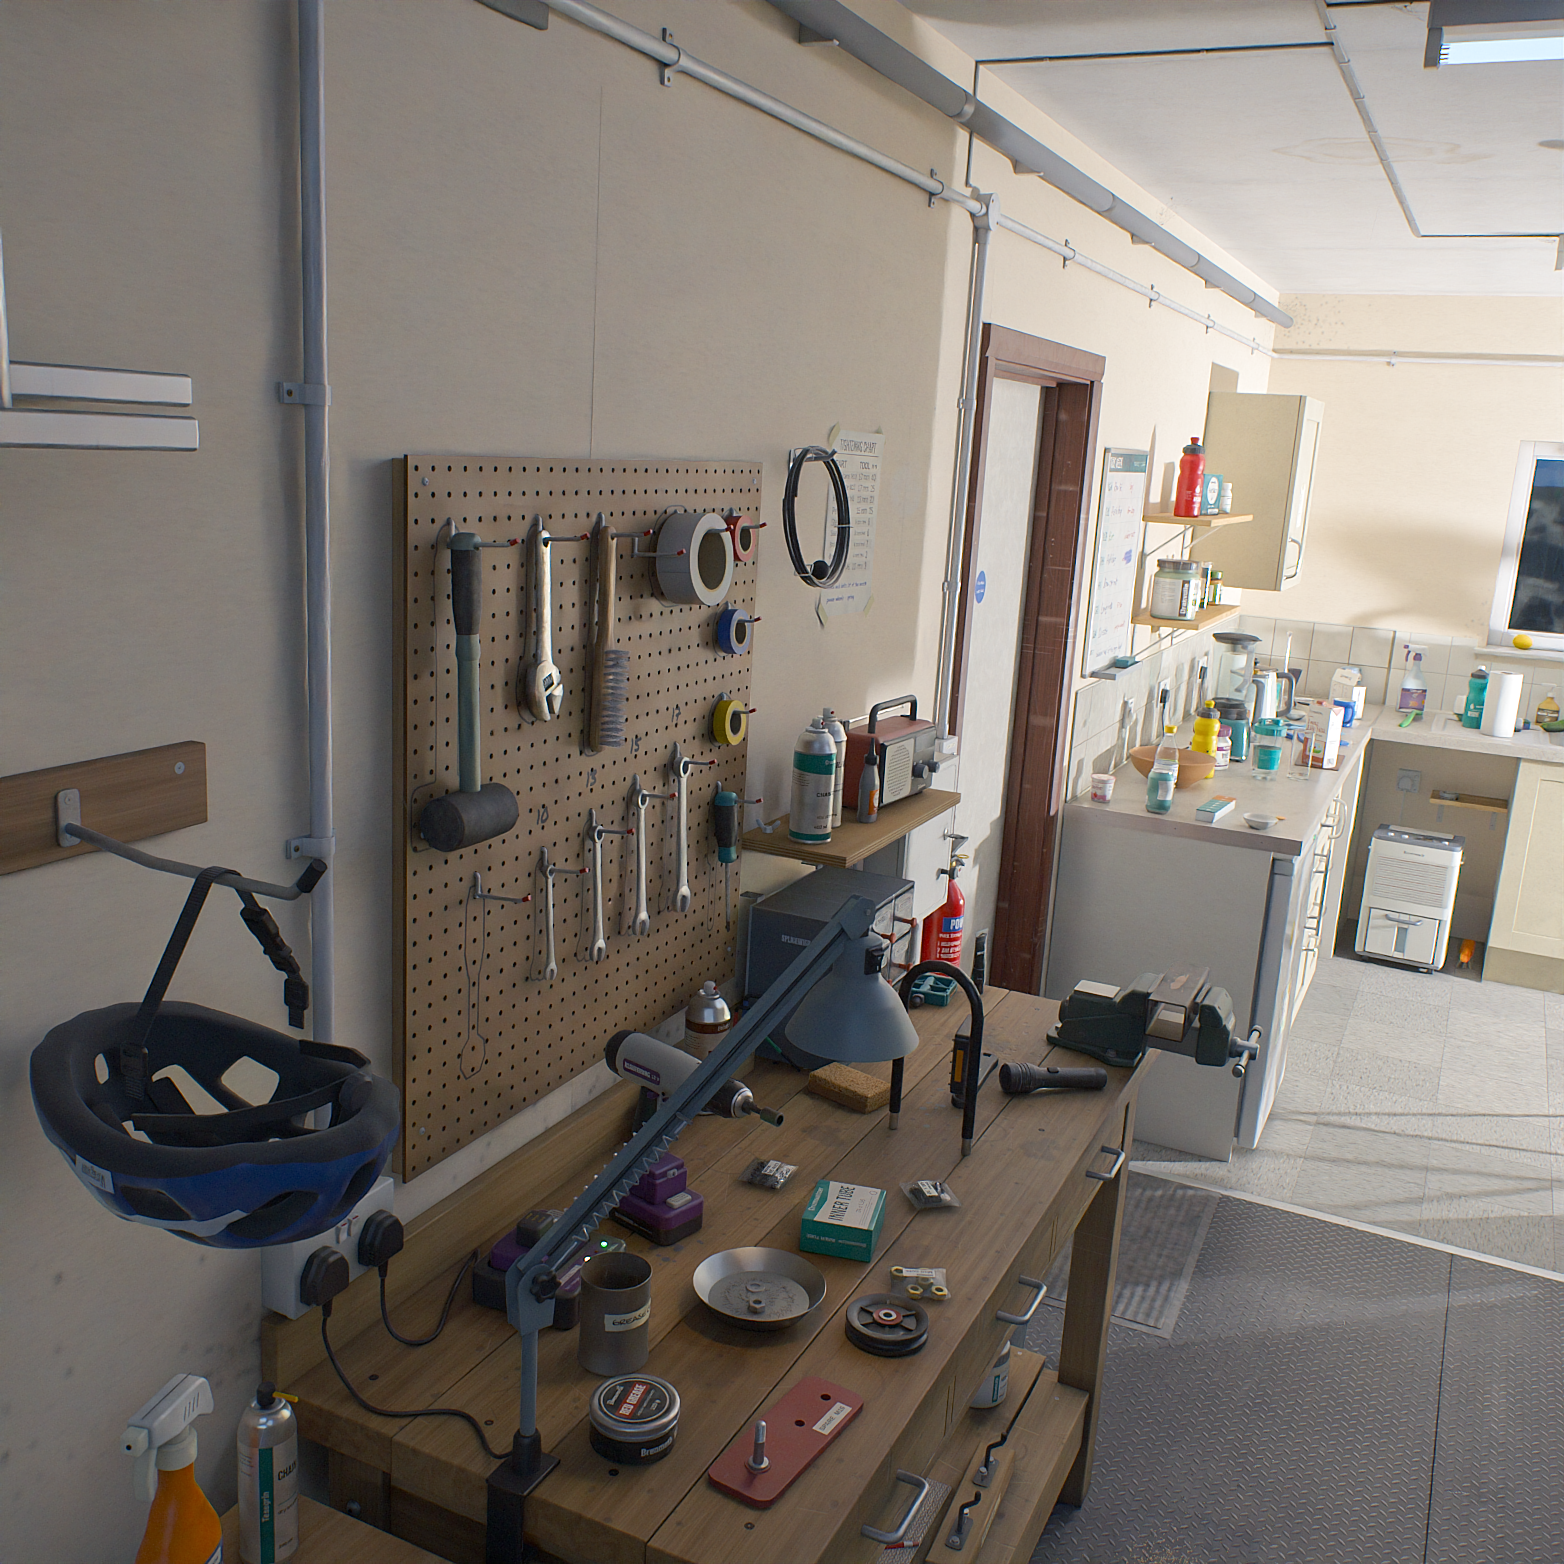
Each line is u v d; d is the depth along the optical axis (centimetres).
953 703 308.7
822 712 249.7
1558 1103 457.6
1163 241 384.9
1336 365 597.1
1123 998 236.9
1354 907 631.3
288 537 134.9
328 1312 147.4
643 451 186.8
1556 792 538.3
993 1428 253.1
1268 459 499.6
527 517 162.6
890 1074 229.1
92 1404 129.5
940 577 291.9
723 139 192.9
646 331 183.3
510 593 161.9
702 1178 193.9
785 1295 166.5
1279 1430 294.9
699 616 200.9
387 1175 162.1
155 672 123.7
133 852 112.9
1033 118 300.5
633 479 180.8
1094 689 416.5
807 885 240.5
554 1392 149.4
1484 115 286.0
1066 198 328.2
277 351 130.4
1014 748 391.4
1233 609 490.9
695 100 185.5
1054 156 293.1
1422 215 401.0
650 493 184.8
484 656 159.4
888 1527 160.5
